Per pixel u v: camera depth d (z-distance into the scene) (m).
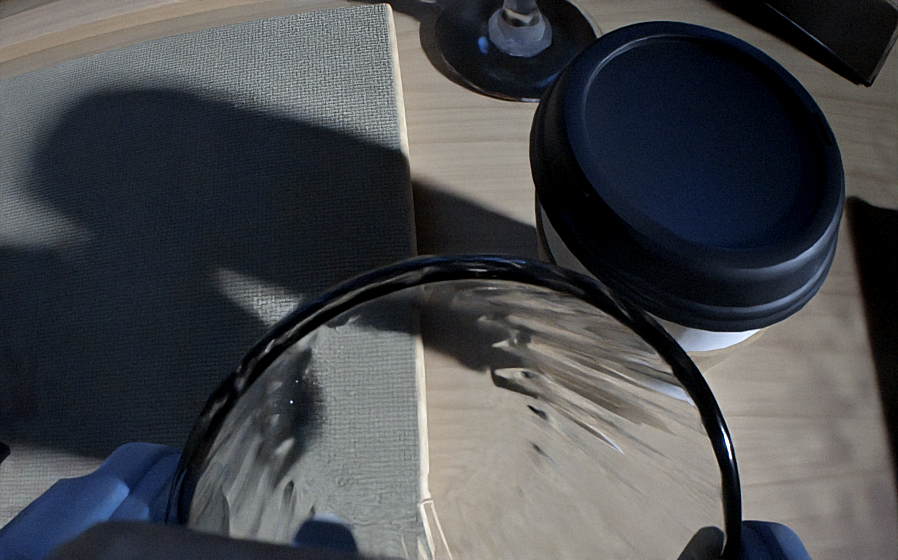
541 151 0.125
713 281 0.107
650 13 0.231
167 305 0.236
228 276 0.232
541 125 0.126
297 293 0.225
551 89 0.127
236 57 0.252
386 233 0.223
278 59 0.248
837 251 0.196
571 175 0.117
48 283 0.250
